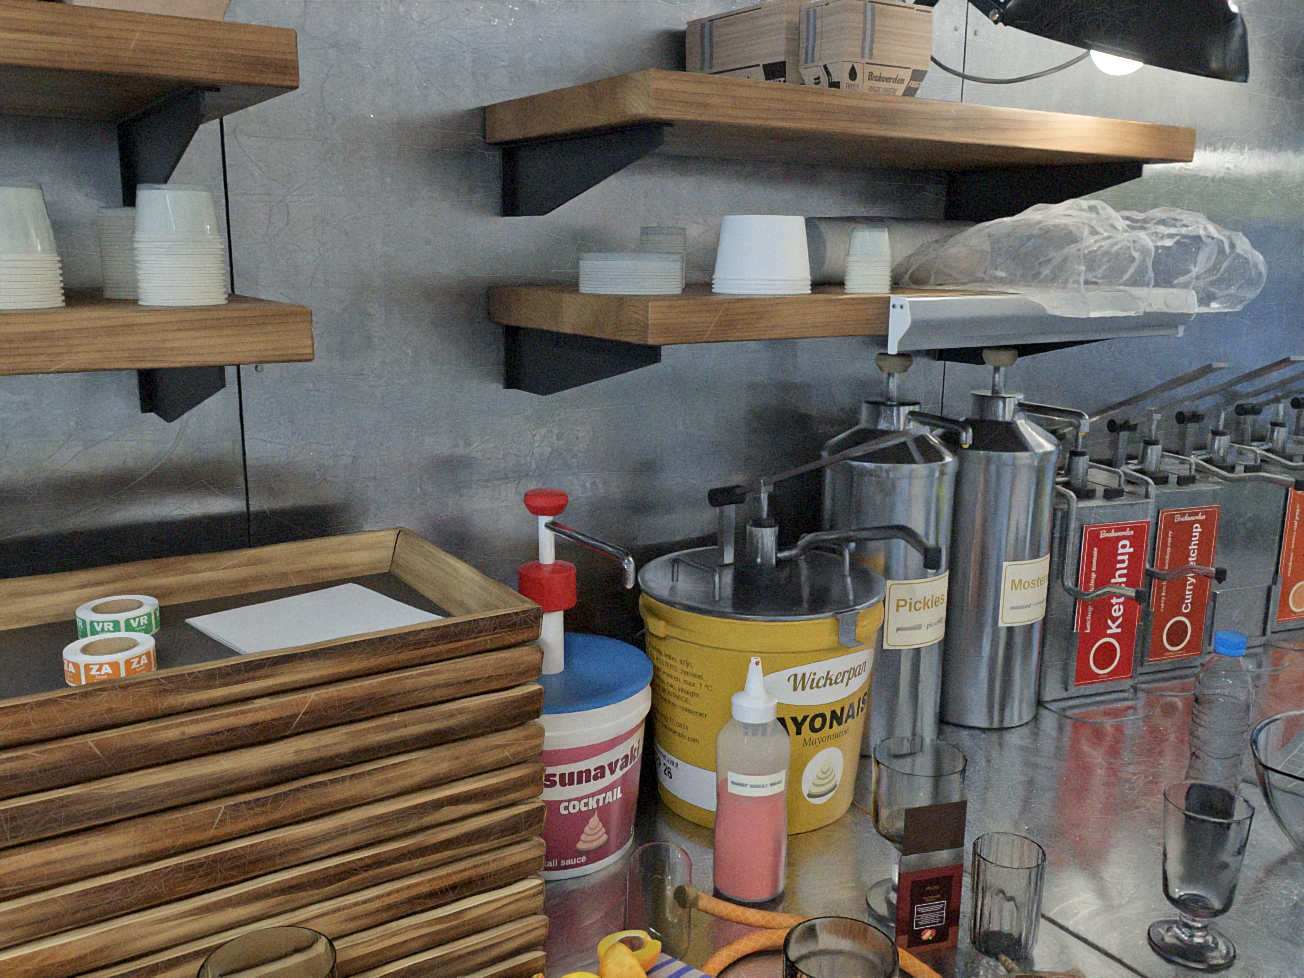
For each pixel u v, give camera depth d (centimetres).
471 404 126.3
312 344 82.8
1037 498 149.5
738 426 147.6
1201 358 202.2
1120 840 126.7
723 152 129.1
